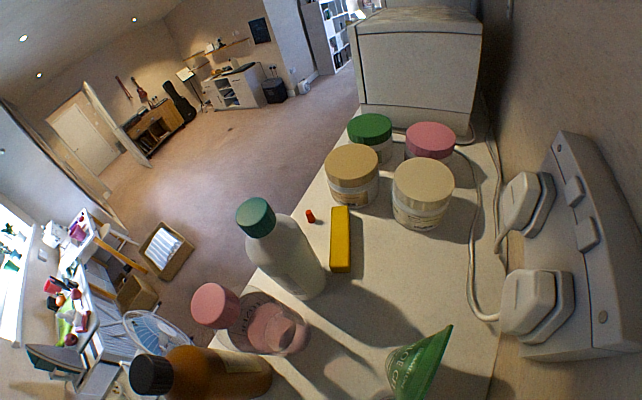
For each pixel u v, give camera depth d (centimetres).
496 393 11.3
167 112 397.0
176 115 417.0
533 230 11.5
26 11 53.9
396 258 25.9
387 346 19.3
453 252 23.9
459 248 23.9
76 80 246.8
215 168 283.3
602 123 7.2
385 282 24.3
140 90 362.5
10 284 66.9
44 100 206.6
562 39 10.5
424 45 27.4
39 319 61.4
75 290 73.3
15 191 114.9
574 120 10.5
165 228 218.7
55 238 111.8
